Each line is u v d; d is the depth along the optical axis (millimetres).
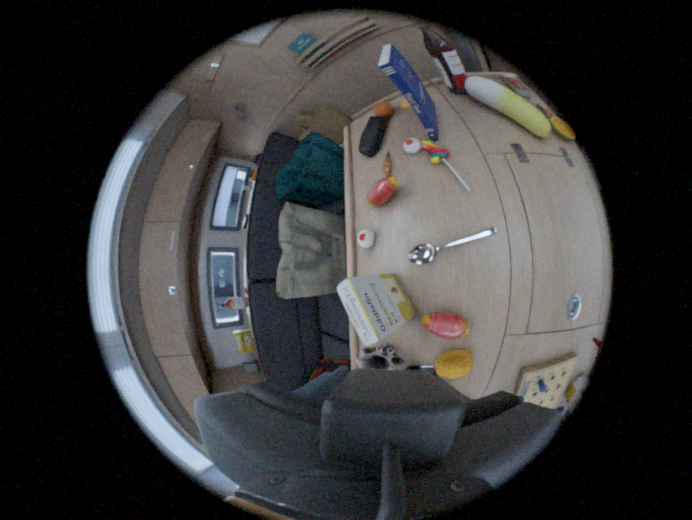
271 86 317
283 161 799
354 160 402
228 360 838
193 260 702
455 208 235
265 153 708
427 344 277
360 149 337
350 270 399
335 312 851
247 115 476
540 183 90
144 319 217
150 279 277
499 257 183
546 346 88
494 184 170
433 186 259
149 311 253
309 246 613
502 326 173
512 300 163
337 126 666
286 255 721
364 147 327
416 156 273
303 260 574
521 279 152
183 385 300
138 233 191
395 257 331
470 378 200
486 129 138
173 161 270
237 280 965
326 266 666
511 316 162
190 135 284
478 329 207
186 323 471
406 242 312
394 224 329
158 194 259
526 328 134
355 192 404
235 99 298
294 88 383
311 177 577
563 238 72
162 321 313
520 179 125
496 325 182
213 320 787
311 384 91
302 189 686
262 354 709
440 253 263
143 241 233
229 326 880
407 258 312
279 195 734
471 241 220
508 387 129
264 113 517
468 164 197
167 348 300
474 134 164
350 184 402
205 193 728
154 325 265
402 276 321
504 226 171
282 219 695
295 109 560
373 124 298
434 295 273
